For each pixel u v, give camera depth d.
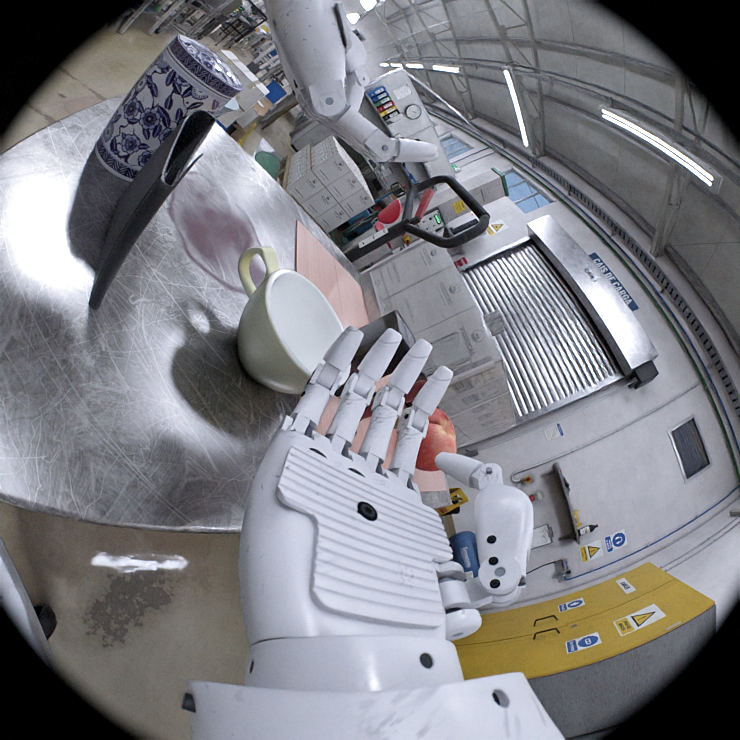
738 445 1.296
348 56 0.118
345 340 0.147
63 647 0.196
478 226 0.622
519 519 0.089
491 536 0.087
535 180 4.086
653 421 2.135
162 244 0.165
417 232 0.723
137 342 0.130
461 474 0.131
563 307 3.156
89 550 0.435
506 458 2.958
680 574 0.978
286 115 4.484
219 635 0.616
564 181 3.519
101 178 0.117
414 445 0.155
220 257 0.222
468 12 2.687
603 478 2.279
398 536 0.085
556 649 0.685
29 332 0.070
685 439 1.823
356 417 0.145
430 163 4.850
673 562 1.204
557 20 1.395
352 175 2.376
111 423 0.102
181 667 0.437
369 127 0.110
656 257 2.538
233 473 0.159
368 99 3.462
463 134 5.758
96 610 0.352
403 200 5.587
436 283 1.097
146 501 0.103
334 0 0.059
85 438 0.087
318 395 0.139
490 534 0.089
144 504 0.102
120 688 0.240
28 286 0.071
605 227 3.110
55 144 0.075
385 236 0.784
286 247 0.344
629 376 2.389
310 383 0.141
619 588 0.900
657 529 1.694
